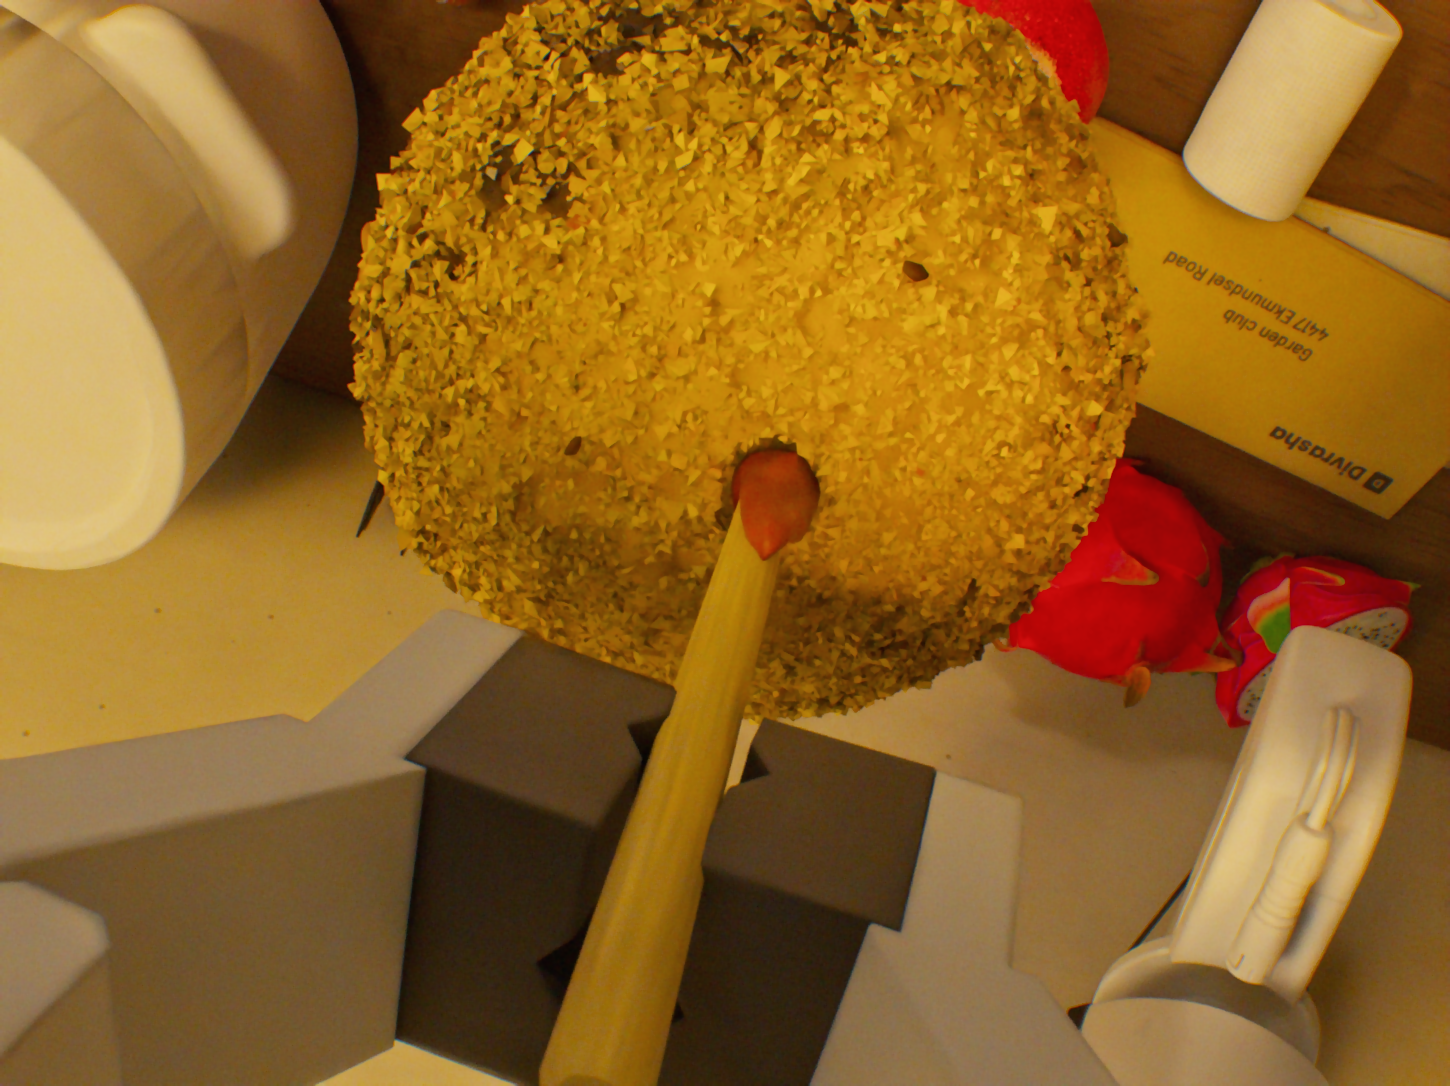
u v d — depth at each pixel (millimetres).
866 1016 52
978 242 99
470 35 455
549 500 105
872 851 58
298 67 398
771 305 97
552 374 101
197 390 359
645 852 53
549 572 110
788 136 96
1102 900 549
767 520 87
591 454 101
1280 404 499
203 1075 53
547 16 109
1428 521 535
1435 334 459
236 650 518
